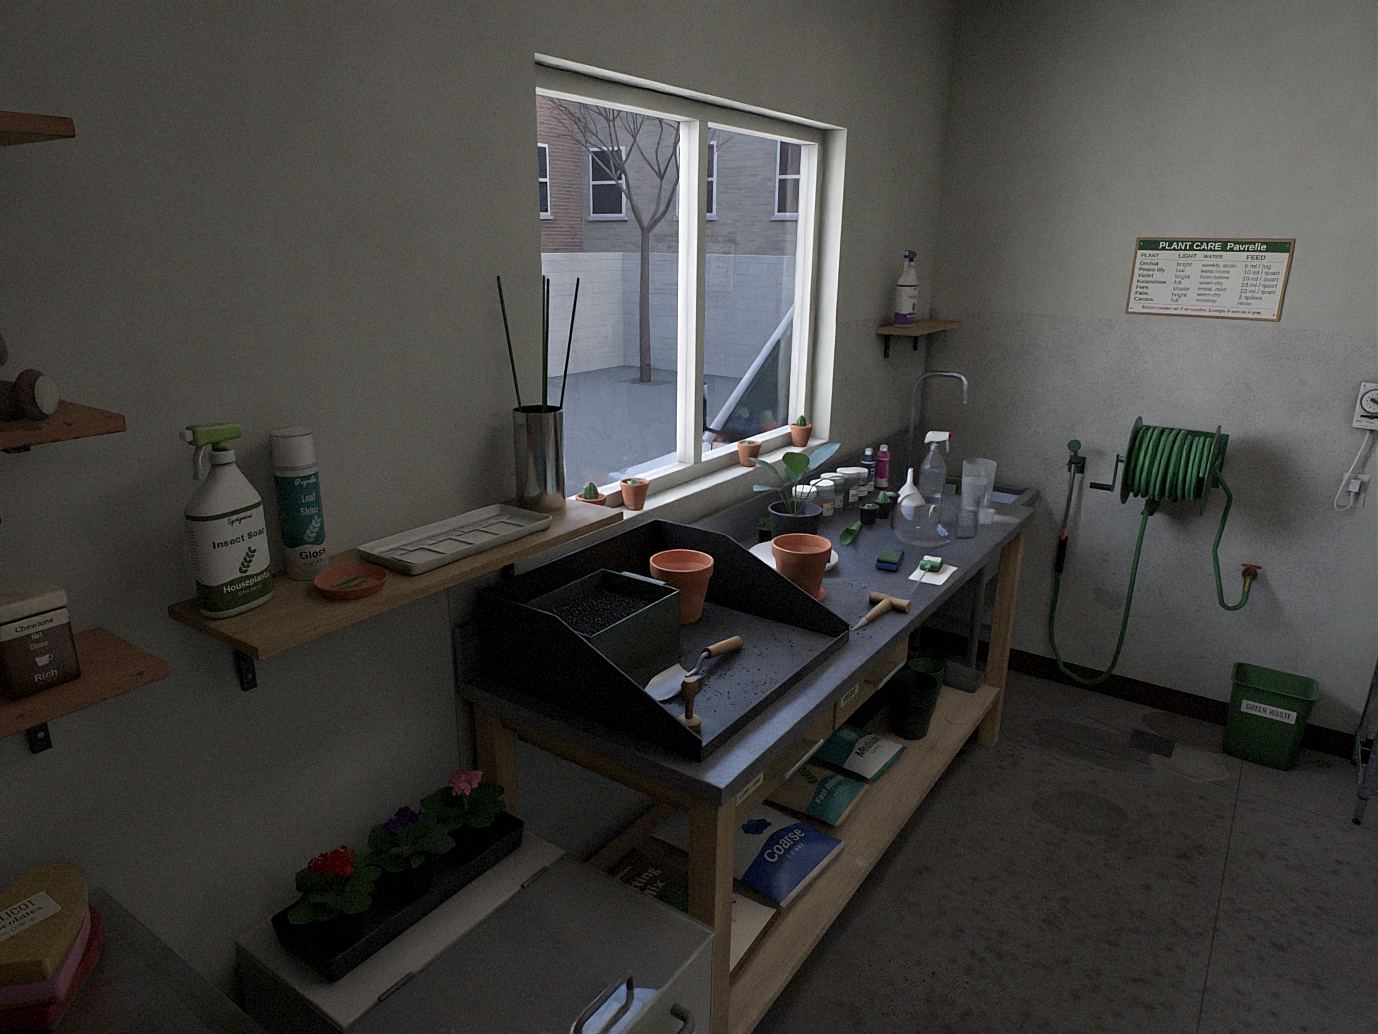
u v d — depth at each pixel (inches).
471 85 62.61
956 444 147.73
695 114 89.25
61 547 46.44
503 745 72.62
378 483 62.19
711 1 83.32
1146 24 119.21
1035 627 147.44
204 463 51.87
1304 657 126.18
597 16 71.50
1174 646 135.77
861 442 131.30
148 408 48.77
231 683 55.74
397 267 60.30
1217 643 132.23
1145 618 137.22
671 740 61.46
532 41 66.44
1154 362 128.20
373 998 52.38
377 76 56.52
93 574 47.97
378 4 55.67
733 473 103.98
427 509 66.23
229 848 57.68
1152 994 86.10
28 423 38.75
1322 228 113.71
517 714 67.95
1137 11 119.43
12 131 35.56
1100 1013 83.91
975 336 141.79
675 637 76.95
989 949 91.43
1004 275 137.19
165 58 46.33
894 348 135.31
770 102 94.78
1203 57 116.53
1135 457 121.69
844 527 110.51
